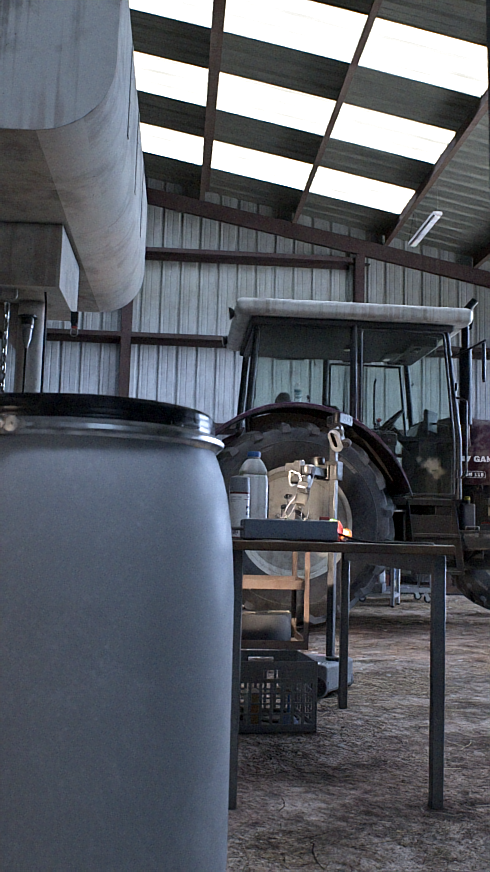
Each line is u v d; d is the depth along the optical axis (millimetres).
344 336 7700
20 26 2417
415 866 1985
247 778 2688
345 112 10448
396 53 9021
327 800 2481
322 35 8992
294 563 5424
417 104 9904
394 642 6308
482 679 4712
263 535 2491
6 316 3136
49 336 13370
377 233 14004
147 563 1134
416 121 10281
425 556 2612
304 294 13766
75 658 1082
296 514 6807
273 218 13659
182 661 1156
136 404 1183
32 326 3246
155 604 1133
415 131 10518
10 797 1058
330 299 13804
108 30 2436
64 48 2420
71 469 1127
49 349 13352
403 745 3168
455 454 7294
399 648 5971
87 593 1095
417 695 4192
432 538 7210
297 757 2962
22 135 2423
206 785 1186
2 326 3132
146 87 10913
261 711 3315
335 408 7325
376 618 8145
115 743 1088
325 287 13806
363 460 6779
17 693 1072
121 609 1108
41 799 1057
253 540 2496
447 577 12261
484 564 7798
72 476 1124
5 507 1113
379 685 4455
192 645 1173
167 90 10872
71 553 1099
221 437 13411
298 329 7488
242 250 13768
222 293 13664
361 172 11959
